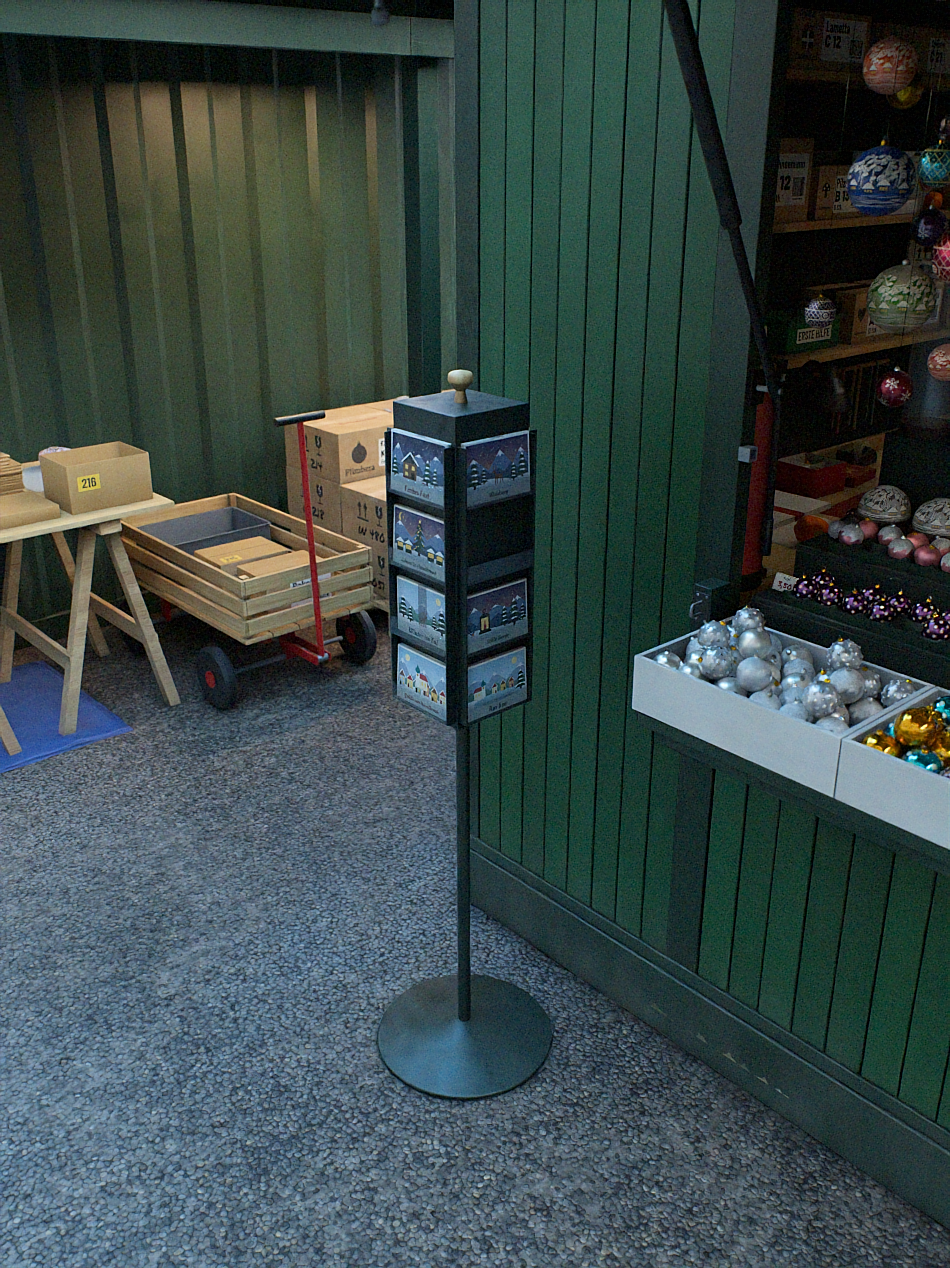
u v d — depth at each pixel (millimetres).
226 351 4707
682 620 2227
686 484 2136
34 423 4300
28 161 4013
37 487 3864
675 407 2110
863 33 2711
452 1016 2551
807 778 1750
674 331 2068
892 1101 2131
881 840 1687
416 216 3650
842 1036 2191
